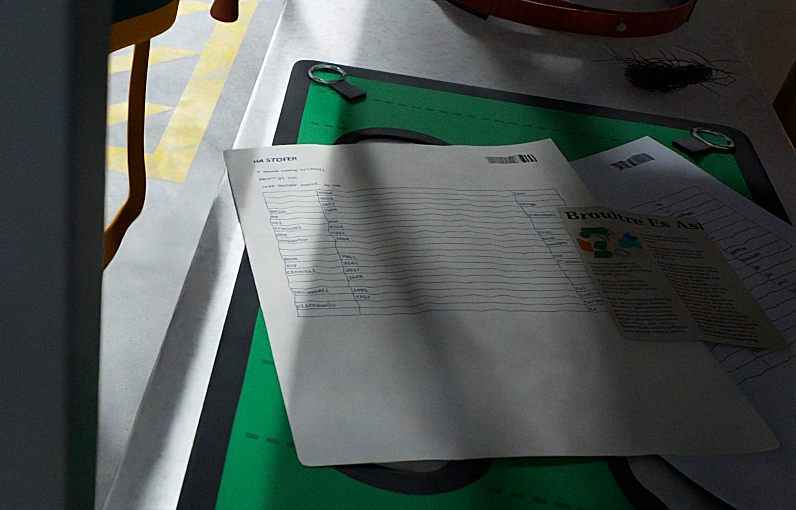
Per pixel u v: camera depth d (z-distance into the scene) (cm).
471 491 48.7
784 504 49.9
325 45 86.8
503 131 76.8
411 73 83.9
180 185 119.1
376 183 68.8
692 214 69.7
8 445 27.7
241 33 153.6
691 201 71.0
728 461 52.0
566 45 90.8
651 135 78.0
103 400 90.6
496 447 50.8
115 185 117.9
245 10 160.5
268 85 80.1
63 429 26.9
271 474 48.3
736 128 80.8
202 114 132.9
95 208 24.5
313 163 70.4
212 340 55.7
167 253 108.4
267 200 66.5
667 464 51.7
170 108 133.5
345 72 82.5
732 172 74.7
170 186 118.8
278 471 48.5
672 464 51.2
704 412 54.4
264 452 49.3
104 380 92.6
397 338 56.7
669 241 66.8
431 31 90.9
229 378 53.1
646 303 61.1
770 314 61.6
